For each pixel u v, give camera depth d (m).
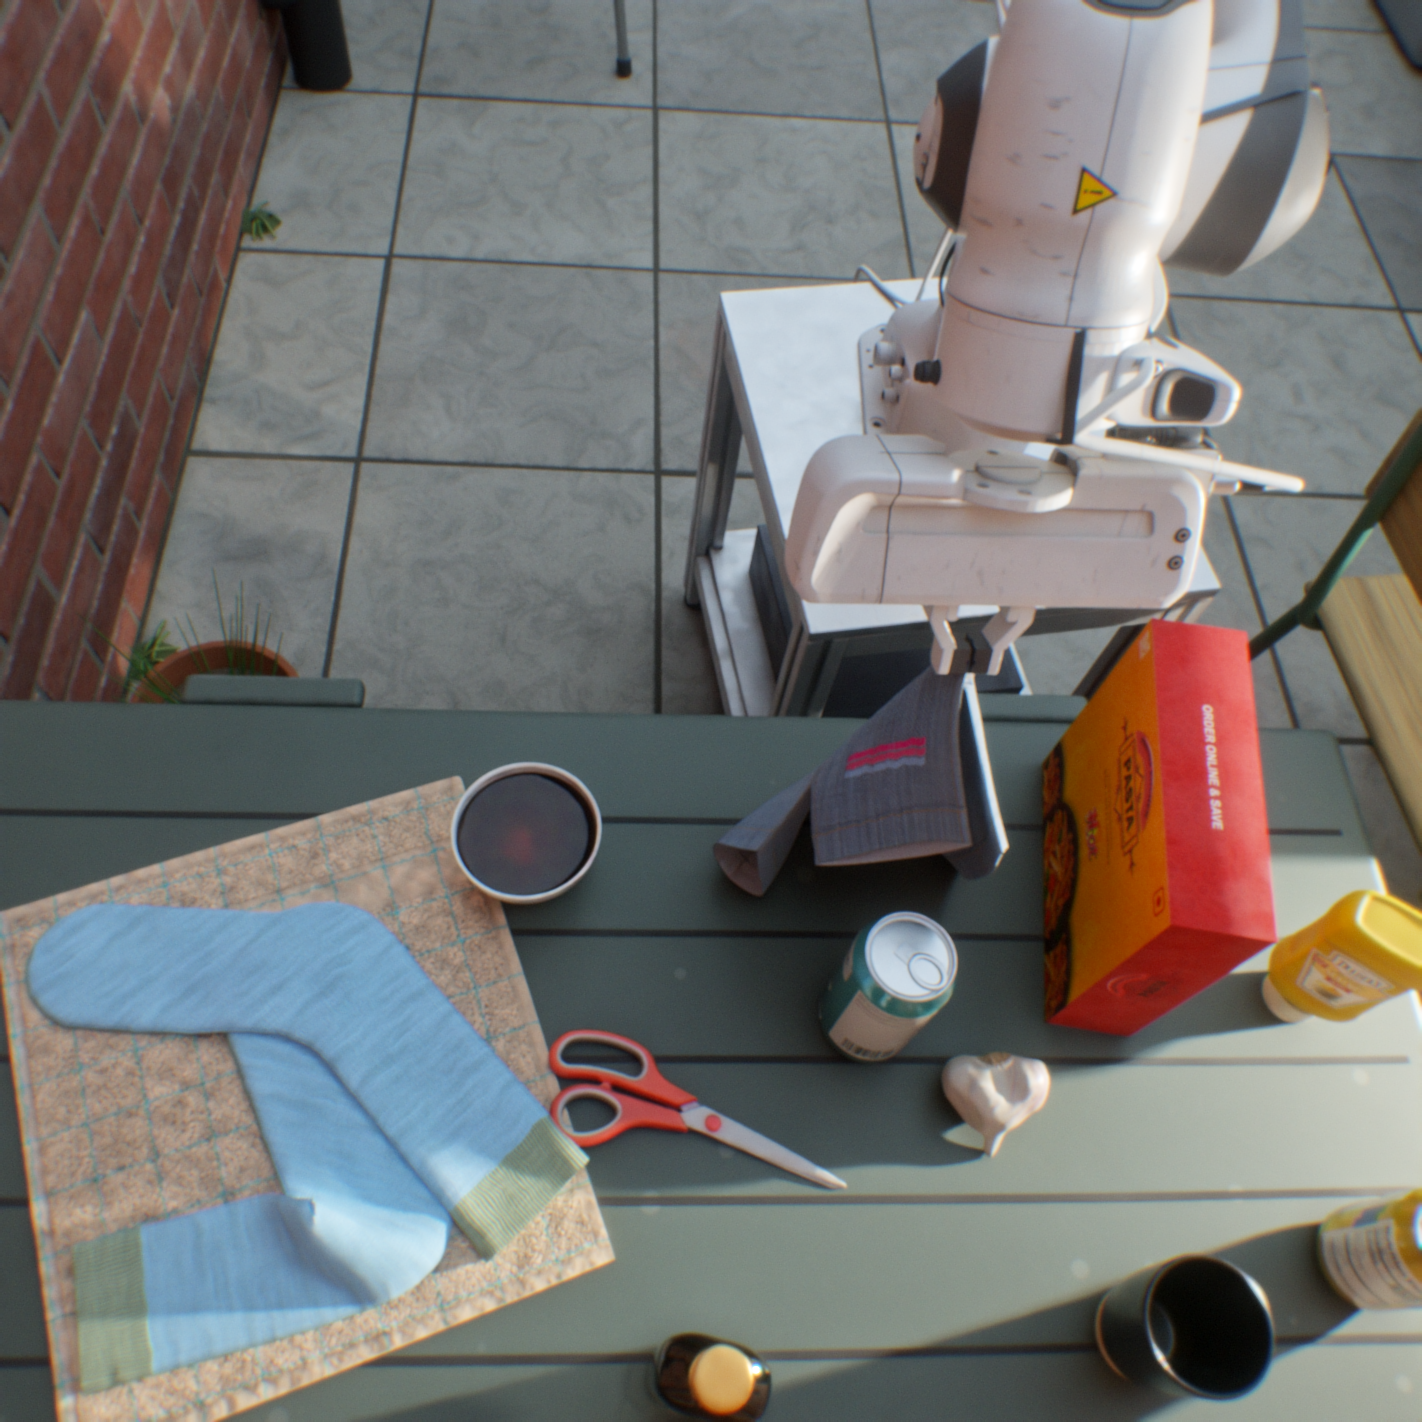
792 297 1.287
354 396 1.904
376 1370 0.723
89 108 1.446
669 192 2.208
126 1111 0.782
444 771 0.924
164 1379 0.708
